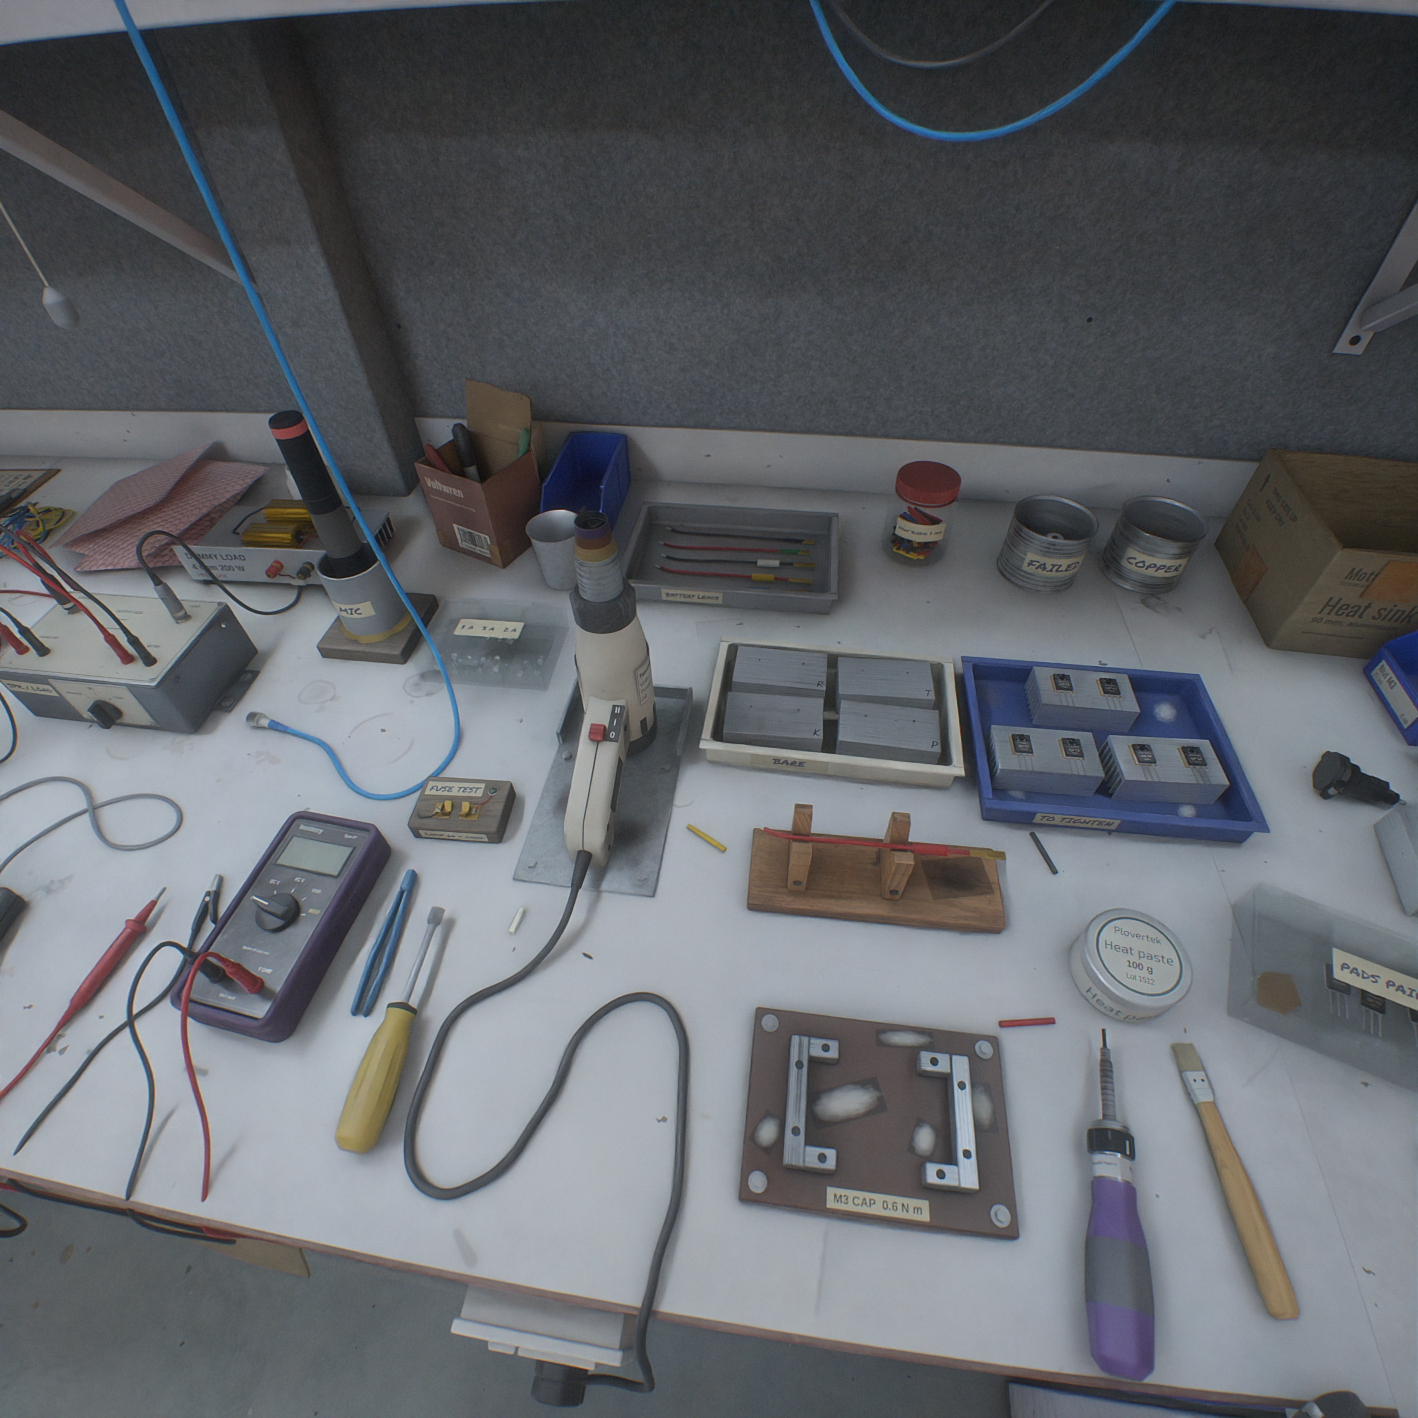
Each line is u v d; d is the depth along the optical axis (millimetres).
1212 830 592
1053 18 606
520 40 670
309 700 739
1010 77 641
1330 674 733
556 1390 424
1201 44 602
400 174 770
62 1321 1018
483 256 823
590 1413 954
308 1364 990
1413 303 661
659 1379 978
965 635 783
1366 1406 362
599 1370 986
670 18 644
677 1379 978
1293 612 723
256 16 396
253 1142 466
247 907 546
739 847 612
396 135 742
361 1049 506
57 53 715
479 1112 478
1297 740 675
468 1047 506
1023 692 719
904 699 680
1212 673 737
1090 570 856
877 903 557
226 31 627
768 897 563
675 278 814
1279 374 793
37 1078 492
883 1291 408
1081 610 807
